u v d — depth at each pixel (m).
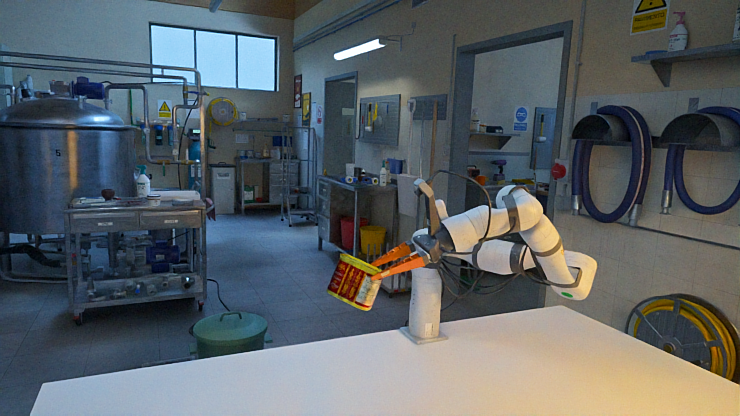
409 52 4.709
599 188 2.774
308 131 7.491
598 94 2.762
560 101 2.999
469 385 1.229
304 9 7.720
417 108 4.562
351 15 5.991
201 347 2.317
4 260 4.315
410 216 4.786
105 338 3.270
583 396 1.200
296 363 1.306
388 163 5.010
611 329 1.628
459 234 0.986
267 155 8.341
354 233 4.805
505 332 1.566
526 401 1.166
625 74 2.605
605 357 1.418
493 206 4.865
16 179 4.013
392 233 4.989
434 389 1.203
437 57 4.262
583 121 2.580
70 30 7.004
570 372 1.319
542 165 5.668
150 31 7.550
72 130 4.076
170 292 3.729
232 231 6.654
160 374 1.223
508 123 5.388
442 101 4.175
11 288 4.144
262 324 2.433
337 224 5.444
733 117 2.025
